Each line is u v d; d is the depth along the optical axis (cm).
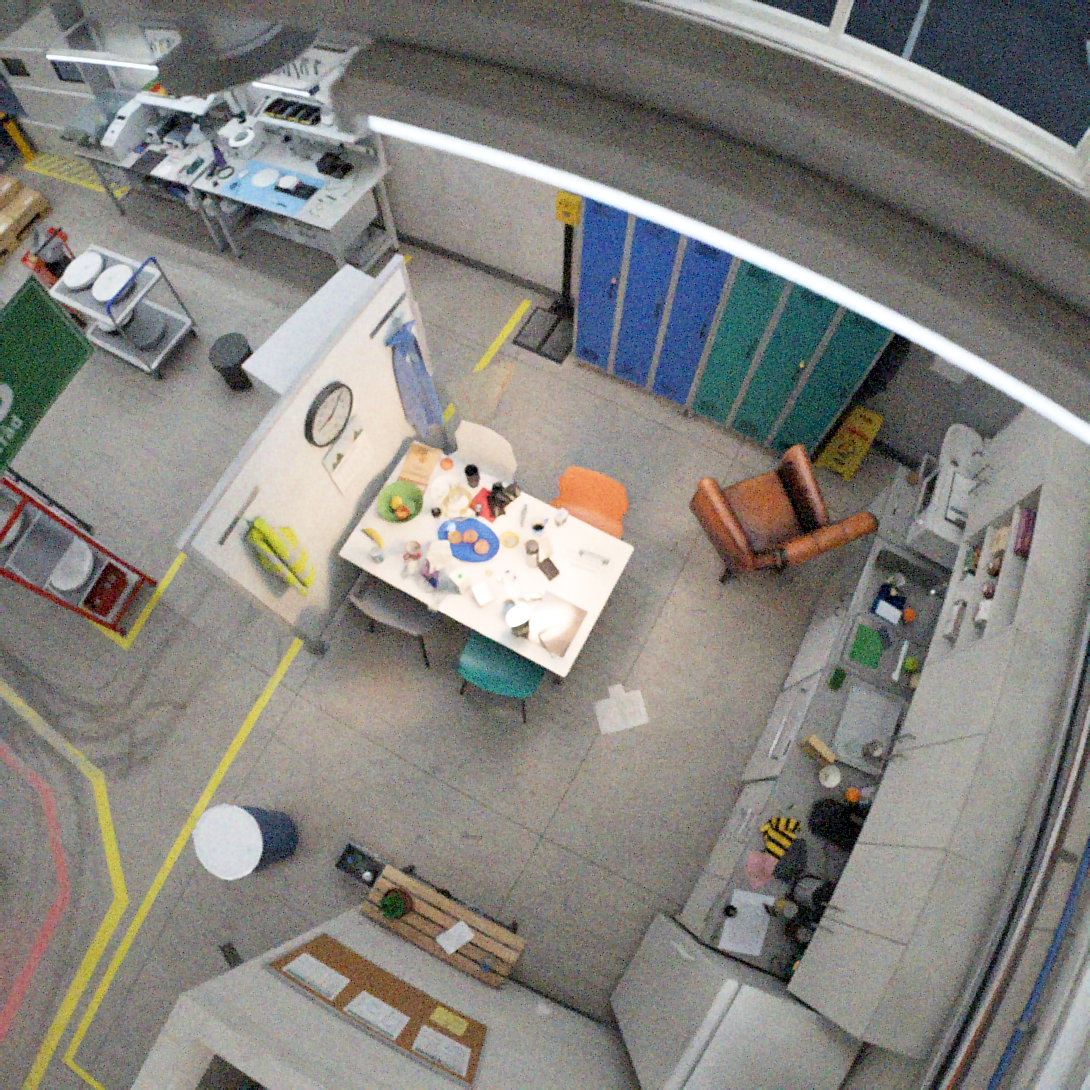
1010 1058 138.5
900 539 368.9
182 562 460.1
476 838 400.9
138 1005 355.2
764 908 304.0
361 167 471.2
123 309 441.1
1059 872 173.1
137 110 471.8
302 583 346.9
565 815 405.8
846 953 219.1
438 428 455.2
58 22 411.5
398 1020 227.1
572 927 382.4
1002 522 282.5
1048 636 222.9
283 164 475.8
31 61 491.4
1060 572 231.5
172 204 586.4
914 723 272.5
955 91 246.6
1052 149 240.7
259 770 412.8
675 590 454.0
